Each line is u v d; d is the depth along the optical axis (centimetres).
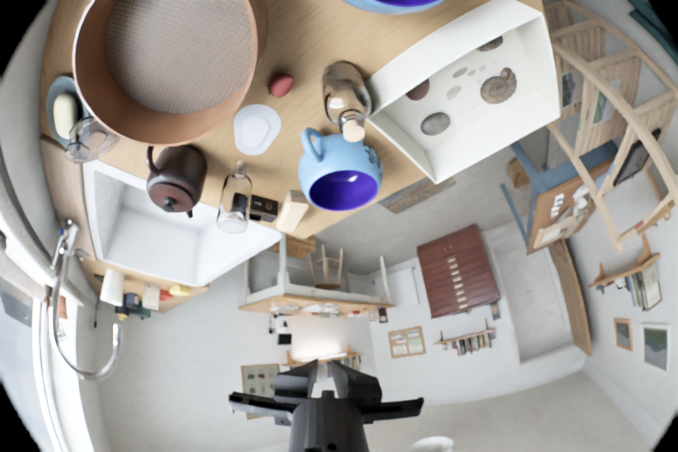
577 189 73.7
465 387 251.7
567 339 292.1
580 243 151.0
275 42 16.4
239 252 58.5
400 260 370.5
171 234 75.9
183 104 19.2
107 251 51.7
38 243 18.2
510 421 133.8
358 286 399.2
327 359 262.5
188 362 150.5
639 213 51.1
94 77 9.5
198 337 169.1
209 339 176.8
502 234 335.5
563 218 96.3
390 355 340.7
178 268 74.2
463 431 153.5
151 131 17.6
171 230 76.4
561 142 68.5
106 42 8.3
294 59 18.4
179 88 17.6
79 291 51.4
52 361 26.7
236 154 28.2
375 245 300.3
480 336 253.3
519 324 378.8
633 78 20.5
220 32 13.9
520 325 376.6
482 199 226.3
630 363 52.1
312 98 22.9
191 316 172.3
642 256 47.6
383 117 23.6
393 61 19.2
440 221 261.4
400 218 243.0
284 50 17.3
